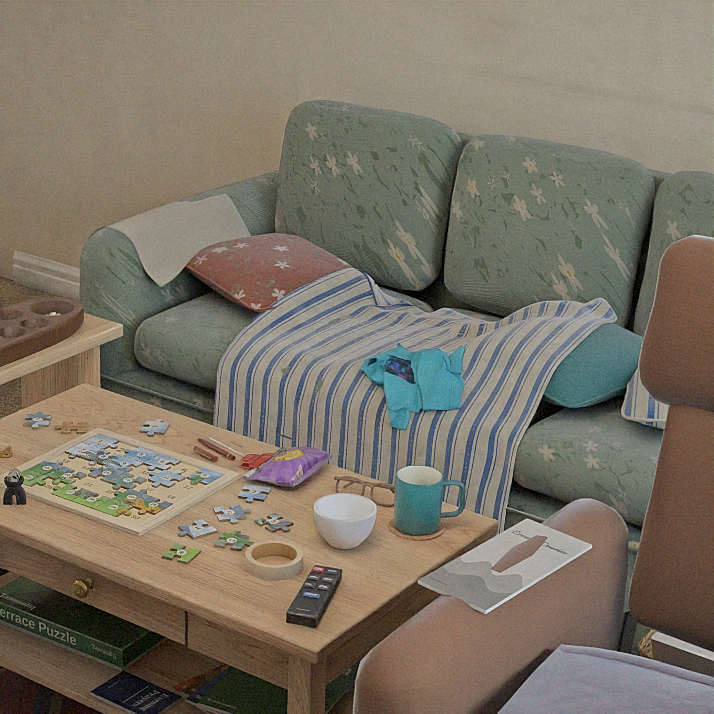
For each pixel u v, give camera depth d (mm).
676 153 4005
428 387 3539
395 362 3633
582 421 3468
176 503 2980
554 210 3834
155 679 3042
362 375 3655
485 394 3536
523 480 3433
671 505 2604
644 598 2646
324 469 3157
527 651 2451
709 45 3882
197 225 4158
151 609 2801
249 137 4735
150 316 4055
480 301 4016
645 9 3947
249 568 2769
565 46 4093
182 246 4091
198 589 2717
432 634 2301
